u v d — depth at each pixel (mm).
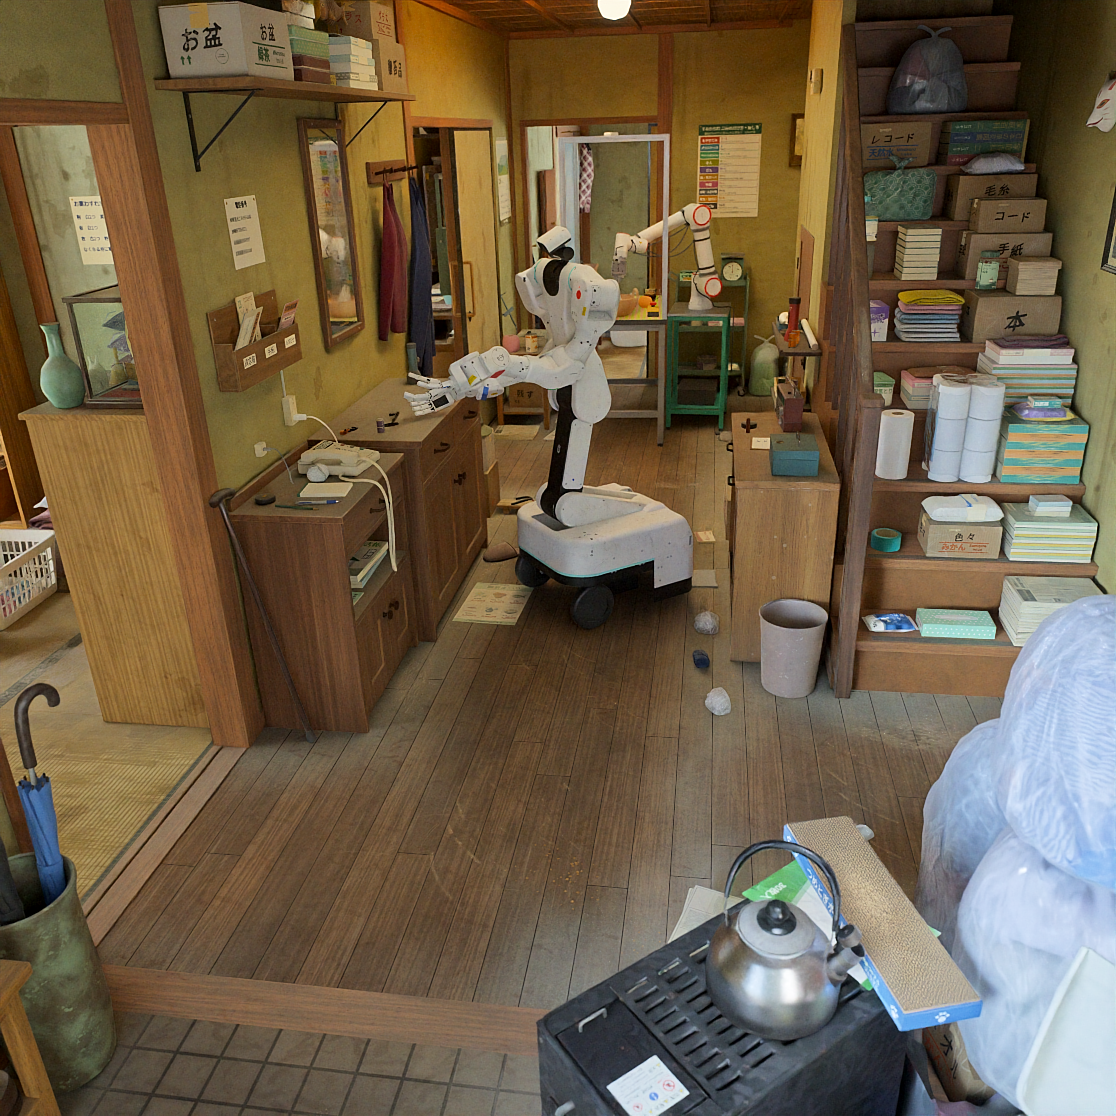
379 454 3315
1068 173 3622
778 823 2683
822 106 4271
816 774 2881
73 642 3787
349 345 3863
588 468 5572
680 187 6735
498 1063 2014
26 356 4777
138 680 3166
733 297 6980
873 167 4080
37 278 4591
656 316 5670
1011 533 3273
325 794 2860
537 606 3960
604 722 3167
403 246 4192
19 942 1808
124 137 2371
